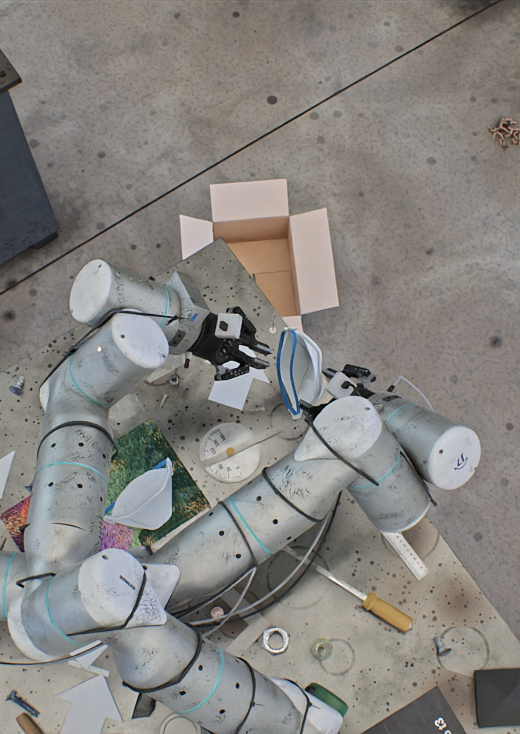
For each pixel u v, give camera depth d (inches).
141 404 78.82
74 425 57.02
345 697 72.15
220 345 64.97
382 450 56.01
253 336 68.24
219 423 78.39
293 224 113.66
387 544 75.58
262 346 68.50
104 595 48.12
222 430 78.09
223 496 76.64
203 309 61.92
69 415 57.54
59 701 71.92
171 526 75.83
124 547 75.32
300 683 72.44
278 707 54.90
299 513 55.84
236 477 76.97
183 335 62.66
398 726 71.41
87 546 53.16
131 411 78.56
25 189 105.77
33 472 77.11
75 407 58.29
